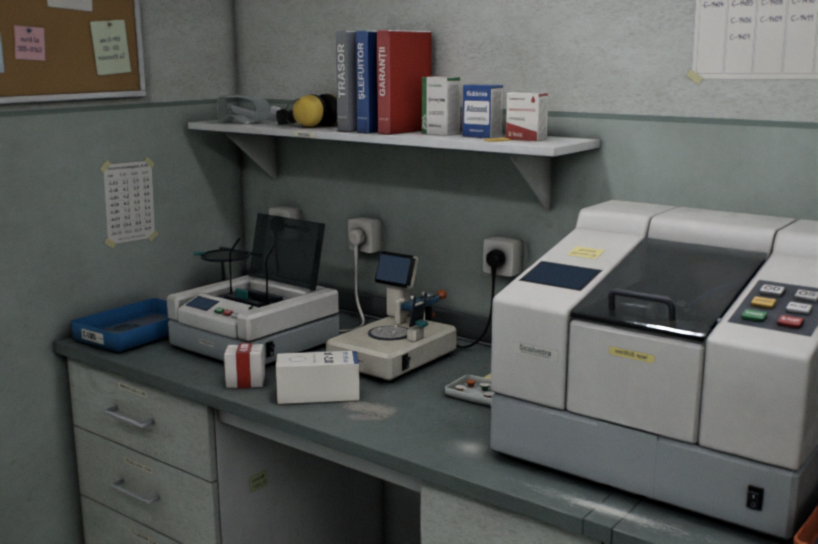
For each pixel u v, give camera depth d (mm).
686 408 1384
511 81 2106
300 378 1878
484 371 2074
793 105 1743
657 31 1875
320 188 2540
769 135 1780
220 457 2051
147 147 2445
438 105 2091
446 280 2333
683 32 1843
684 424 1391
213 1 2550
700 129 1860
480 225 2236
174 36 2463
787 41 1726
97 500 2359
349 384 1893
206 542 2099
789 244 1542
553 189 2094
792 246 1539
